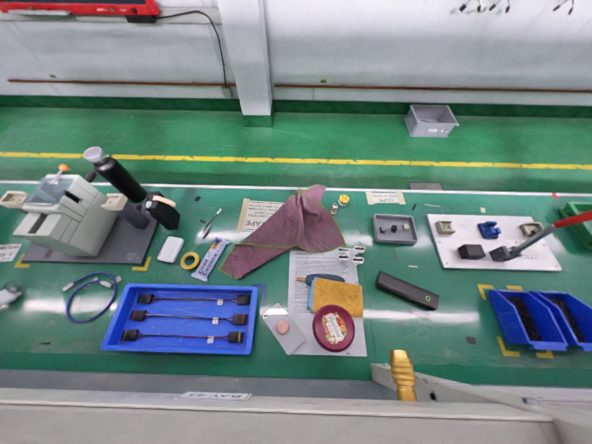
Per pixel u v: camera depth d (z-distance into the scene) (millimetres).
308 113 2475
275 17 1769
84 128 2331
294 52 1979
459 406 214
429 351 642
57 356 632
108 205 680
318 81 2194
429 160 2116
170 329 661
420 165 2083
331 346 551
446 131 2217
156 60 2066
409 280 745
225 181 1976
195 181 1975
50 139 2244
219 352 596
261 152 2162
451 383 322
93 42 1952
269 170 2044
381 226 821
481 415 185
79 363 624
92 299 711
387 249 802
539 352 641
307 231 835
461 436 178
